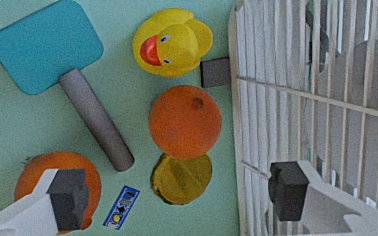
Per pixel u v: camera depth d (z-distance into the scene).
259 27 0.376
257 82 0.340
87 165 0.306
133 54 0.335
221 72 0.384
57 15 0.283
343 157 0.258
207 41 0.342
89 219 0.297
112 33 0.333
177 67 0.303
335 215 0.108
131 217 0.396
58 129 0.335
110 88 0.347
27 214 0.106
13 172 0.327
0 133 0.313
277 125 0.327
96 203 0.307
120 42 0.339
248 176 0.426
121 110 0.358
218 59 0.380
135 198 0.388
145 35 0.321
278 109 0.323
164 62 0.297
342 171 0.262
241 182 0.427
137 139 0.374
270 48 0.390
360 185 0.250
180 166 0.390
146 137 0.378
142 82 0.360
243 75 0.383
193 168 0.398
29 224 0.107
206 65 0.379
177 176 0.392
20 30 0.274
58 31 0.287
